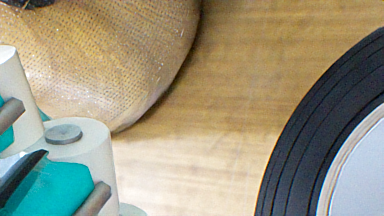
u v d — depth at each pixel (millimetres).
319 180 186
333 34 217
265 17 232
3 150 112
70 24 222
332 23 218
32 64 225
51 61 226
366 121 182
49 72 229
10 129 112
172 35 238
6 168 129
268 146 222
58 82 232
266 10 232
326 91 189
